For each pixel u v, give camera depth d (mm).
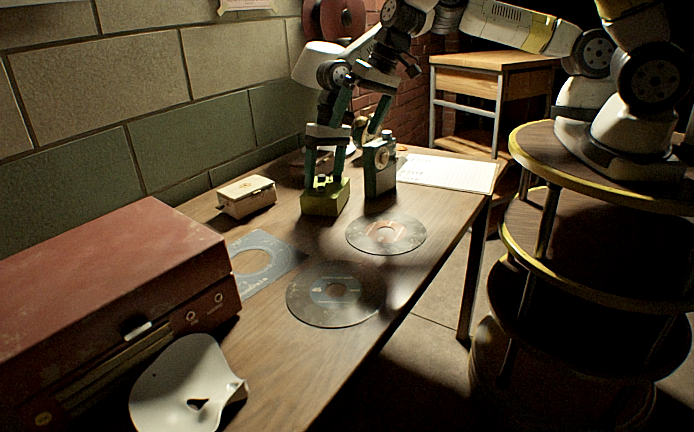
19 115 631
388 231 779
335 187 878
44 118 672
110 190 826
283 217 869
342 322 550
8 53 592
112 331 409
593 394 919
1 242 648
